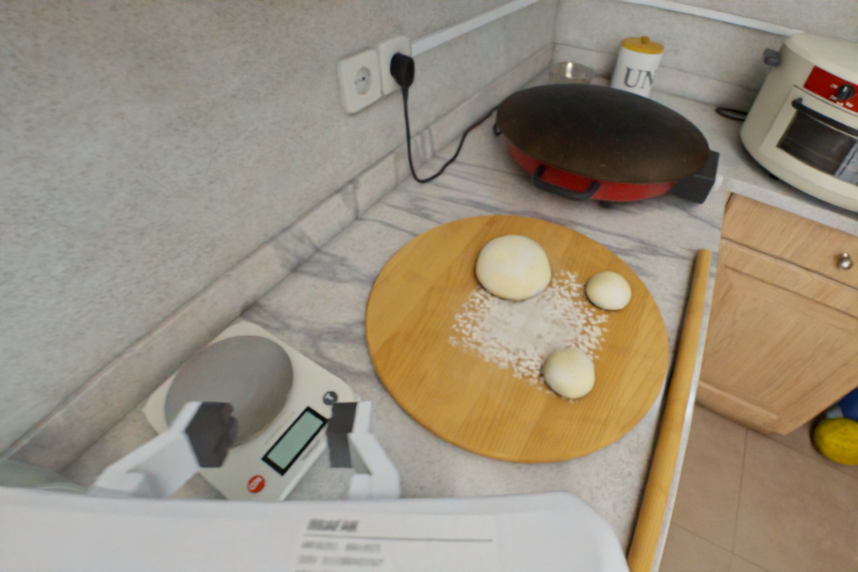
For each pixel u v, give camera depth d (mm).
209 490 395
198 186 440
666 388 485
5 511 85
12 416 343
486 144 903
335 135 599
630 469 418
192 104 396
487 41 890
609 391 465
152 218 407
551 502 100
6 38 246
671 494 399
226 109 432
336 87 561
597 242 650
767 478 1231
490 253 553
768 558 1067
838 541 1081
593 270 605
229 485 378
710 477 1241
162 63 354
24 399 350
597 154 655
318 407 439
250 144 478
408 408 449
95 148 333
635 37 1124
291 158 543
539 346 508
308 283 600
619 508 391
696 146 700
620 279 542
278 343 496
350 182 664
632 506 392
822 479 1218
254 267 544
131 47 325
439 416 443
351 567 83
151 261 424
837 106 650
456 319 536
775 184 823
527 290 538
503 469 418
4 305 311
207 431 127
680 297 590
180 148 404
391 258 617
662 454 409
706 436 1338
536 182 657
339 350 519
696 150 692
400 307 550
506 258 540
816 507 1158
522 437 427
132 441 426
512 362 492
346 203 666
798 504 1168
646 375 480
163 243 428
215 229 482
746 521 1143
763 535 1112
